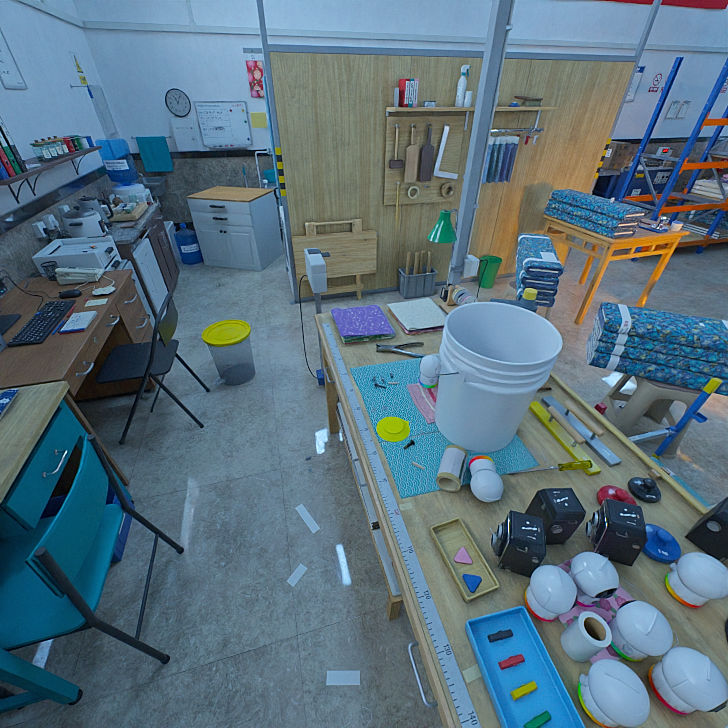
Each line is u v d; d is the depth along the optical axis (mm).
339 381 1349
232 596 1477
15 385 1405
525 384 890
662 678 627
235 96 4433
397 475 1015
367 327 1587
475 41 4726
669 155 6374
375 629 1387
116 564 1577
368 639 1361
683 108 6054
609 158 5509
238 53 4209
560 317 3348
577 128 3278
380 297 3674
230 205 3817
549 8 4748
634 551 777
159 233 3504
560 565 821
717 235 4584
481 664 659
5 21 2504
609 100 3204
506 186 3429
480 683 656
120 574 1544
